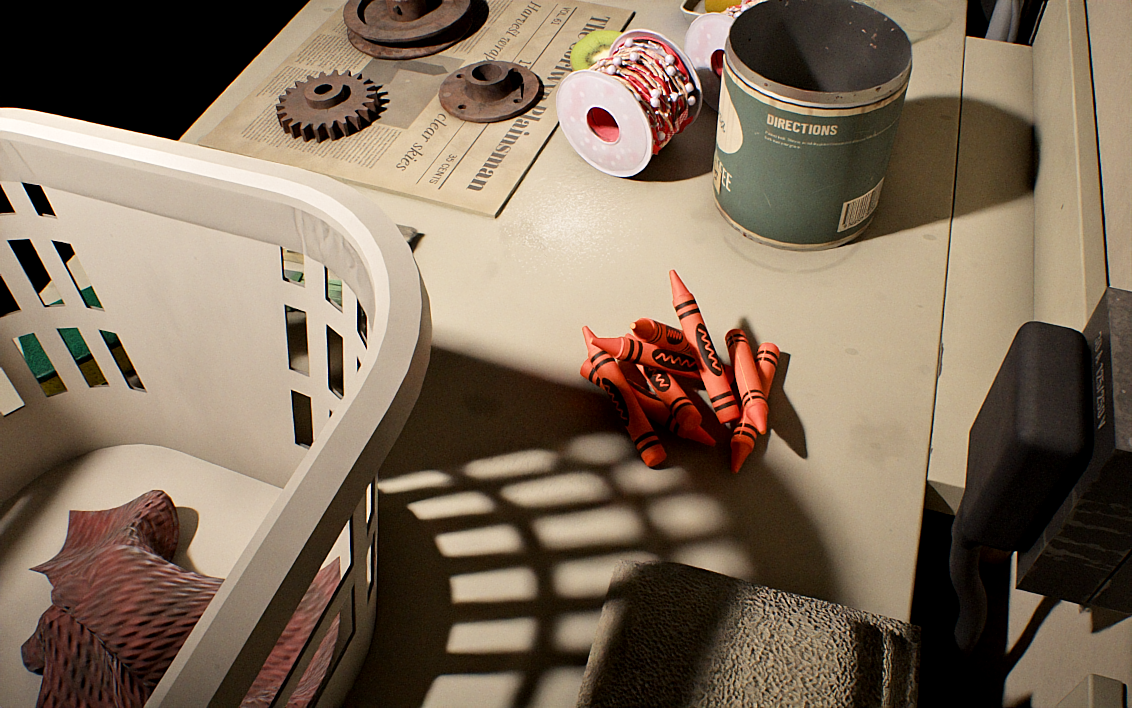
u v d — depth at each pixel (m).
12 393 0.633
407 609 0.519
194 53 2.647
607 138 0.732
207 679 0.268
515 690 0.487
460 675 0.493
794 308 0.647
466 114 0.791
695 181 0.737
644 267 0.679
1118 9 0.626
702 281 0.667
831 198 0.642
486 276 0.681
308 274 0.433
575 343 0.636
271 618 0.286
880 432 0.578
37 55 2.704
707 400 0.601
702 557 0.531
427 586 0.527
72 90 2.566
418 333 0.352
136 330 0.523
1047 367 0.365
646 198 0.727
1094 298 0.520
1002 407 0.381
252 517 0.559
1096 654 0.425
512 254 0.694
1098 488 0.340
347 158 0.770
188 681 0.267
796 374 0.610
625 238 0.699
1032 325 0.381
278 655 0.487
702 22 0.747
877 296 0.651
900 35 0.626
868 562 0.523
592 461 0.576
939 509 0.574
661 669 0.412
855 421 0.585
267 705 0.436
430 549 0.542
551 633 0.506
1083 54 0.676
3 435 0.559
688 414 0.554
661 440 0.583
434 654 0.501
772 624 0.427
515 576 0.529
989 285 0.653
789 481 0.559
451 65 0.852
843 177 0.630
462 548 0.542
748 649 0.418
